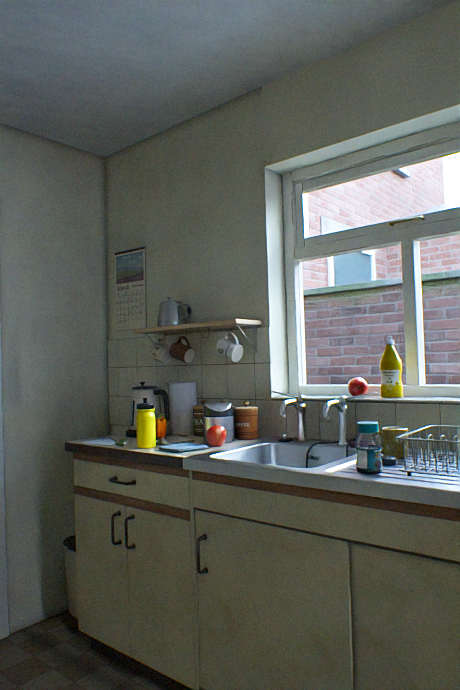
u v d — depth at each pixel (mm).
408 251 1961
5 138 2508
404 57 1840
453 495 1220
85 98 2295
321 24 1834
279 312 2272
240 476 1631
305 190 2275
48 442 2617
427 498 1259
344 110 1992
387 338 1926
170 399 2387
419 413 1801
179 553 1846
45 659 2196
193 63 2054
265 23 1821
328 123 2036
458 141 1862
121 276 2843
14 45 1893
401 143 1977
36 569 2536
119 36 1866
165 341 2498
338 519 1446
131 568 2015
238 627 1680
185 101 2354
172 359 2527
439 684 1291
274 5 1728
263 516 1611
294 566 1544
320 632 1487
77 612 2487
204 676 1776
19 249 2542
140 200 2751
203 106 2406
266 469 1567
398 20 1821
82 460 2222
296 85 2130
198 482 1787
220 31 1858
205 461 1726
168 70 2098
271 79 2191
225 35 1882
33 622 2511
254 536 1639
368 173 2087
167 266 2618
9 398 2473
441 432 1753
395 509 1339
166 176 2624
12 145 2534
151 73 2115
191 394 2377
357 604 1436
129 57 1998
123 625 2047
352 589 1446
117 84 2190
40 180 2642
